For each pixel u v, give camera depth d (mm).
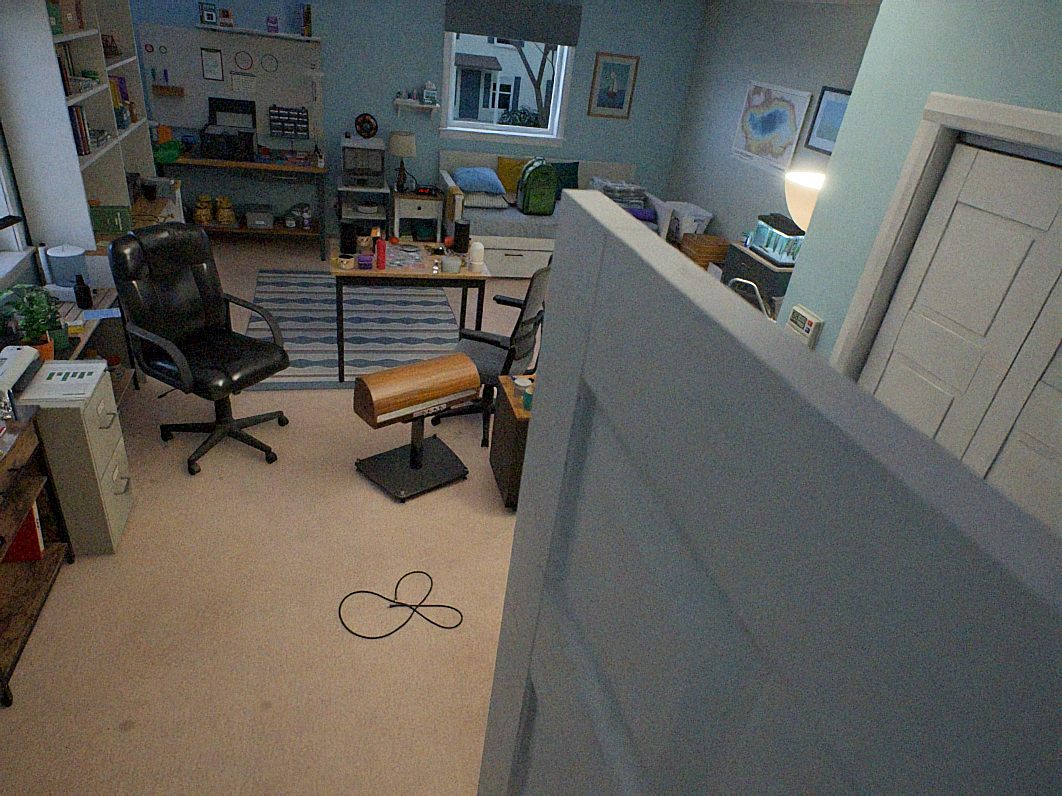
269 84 6005
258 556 2988
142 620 2633
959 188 1593
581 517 596
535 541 697
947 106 1555
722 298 391
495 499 3522
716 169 6432
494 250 6191
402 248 4439
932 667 235
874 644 260
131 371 3929
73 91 3586
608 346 501
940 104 1572
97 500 2760
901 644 247
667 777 440
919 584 239
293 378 4345
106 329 3897
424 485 3476
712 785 401
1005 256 1491
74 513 2765
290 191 6511
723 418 355
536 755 731
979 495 241
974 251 1561
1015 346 1473
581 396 565
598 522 537
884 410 291
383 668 2567
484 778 979
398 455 3676
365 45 6046
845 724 276
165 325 3340
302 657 2569
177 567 2882
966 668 222
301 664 2542
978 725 219
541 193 6149
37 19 3133
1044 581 204
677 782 432
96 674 2416
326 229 6768
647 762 463
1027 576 205
